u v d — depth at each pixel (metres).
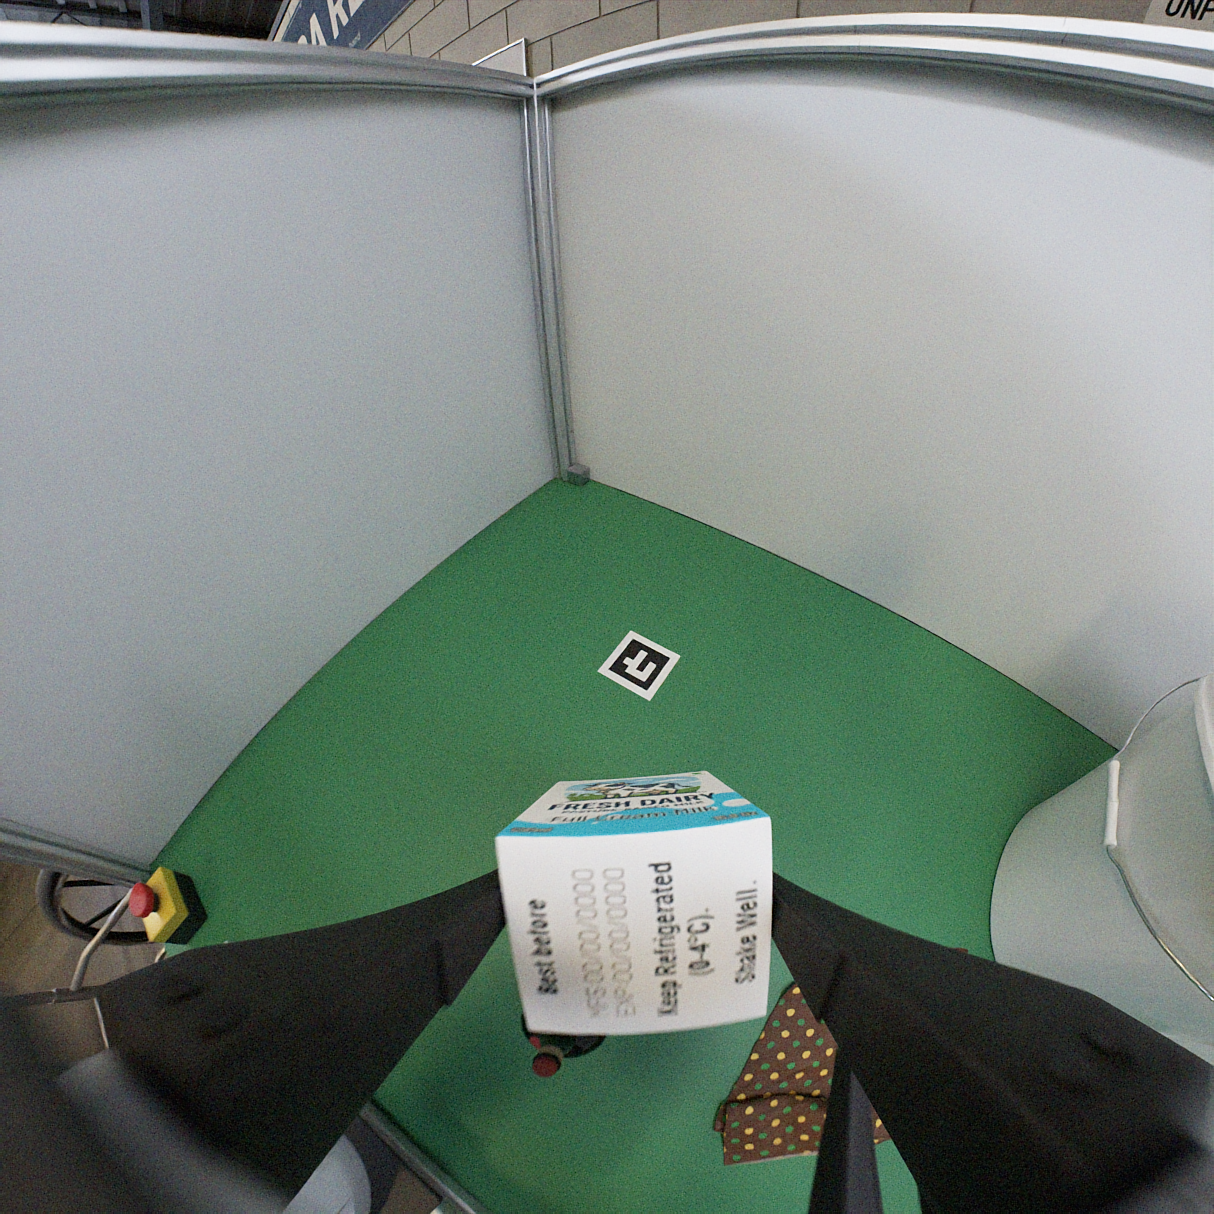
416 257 0.321
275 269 0.207
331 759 0.387
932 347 0.279
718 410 0.491
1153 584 0.193
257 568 0.343
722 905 0.074
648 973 0.069
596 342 0.520
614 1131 0.144
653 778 0.151
